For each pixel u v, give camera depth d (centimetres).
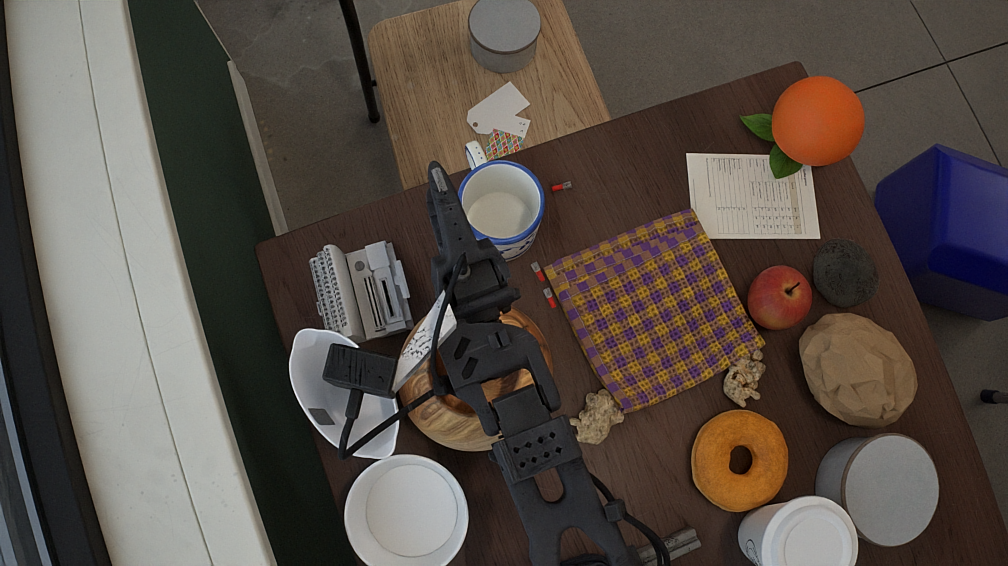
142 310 60.4
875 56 166.8
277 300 74.3
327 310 71.0
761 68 164.6
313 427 71.4
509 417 45.1
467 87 111.5
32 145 63.8
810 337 70.1
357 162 156.4
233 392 79.9
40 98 64.9
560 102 111.3
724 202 77.9
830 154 71.7
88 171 63.3
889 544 63.0
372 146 157.4
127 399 58.6
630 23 166.3
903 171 144.0
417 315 74.3
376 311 72.5
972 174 129.1
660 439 72.0
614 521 44.0
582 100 111.5
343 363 41.9
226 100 136.6
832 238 77.4
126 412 58.3
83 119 64.5
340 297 68.9
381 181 155.5
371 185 155.3
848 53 166.6
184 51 112.5
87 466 57.1
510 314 66.5
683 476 71.2
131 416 58.3
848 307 75.7
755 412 72.8
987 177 129.1
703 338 73.4
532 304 74.9
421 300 74.7
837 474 66.9
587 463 71.3
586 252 75.8
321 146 157.1
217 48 144.5
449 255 44.4
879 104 163.6
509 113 110.6
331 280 69.9
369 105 148.1
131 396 58.6
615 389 70.8
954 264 127.1
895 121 162.7
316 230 76.1
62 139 64.0
